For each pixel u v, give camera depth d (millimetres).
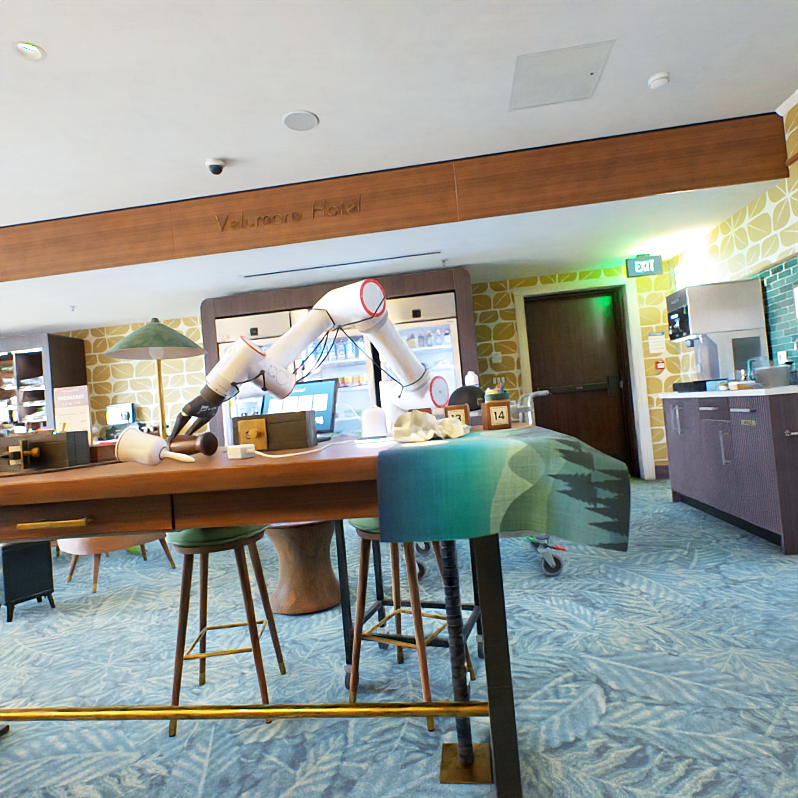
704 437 3539
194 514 986
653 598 2315
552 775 1289
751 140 3365
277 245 3783
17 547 2789
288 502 962
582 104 3085
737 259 4030
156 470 931
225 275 4468
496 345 5550
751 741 1348
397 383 1816
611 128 3397
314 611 2480
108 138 3007
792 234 3358
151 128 2945
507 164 3567
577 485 781
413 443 1032
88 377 6168
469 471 806
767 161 3351
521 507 817
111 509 1007
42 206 3805
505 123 3222
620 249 4741
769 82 3026
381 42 2419
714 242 4357
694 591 2353
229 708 1277
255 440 1220
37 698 1901
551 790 1240
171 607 2748
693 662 1754
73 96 2610
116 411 5999
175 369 6025
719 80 2962
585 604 2315
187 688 1878
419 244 4085
